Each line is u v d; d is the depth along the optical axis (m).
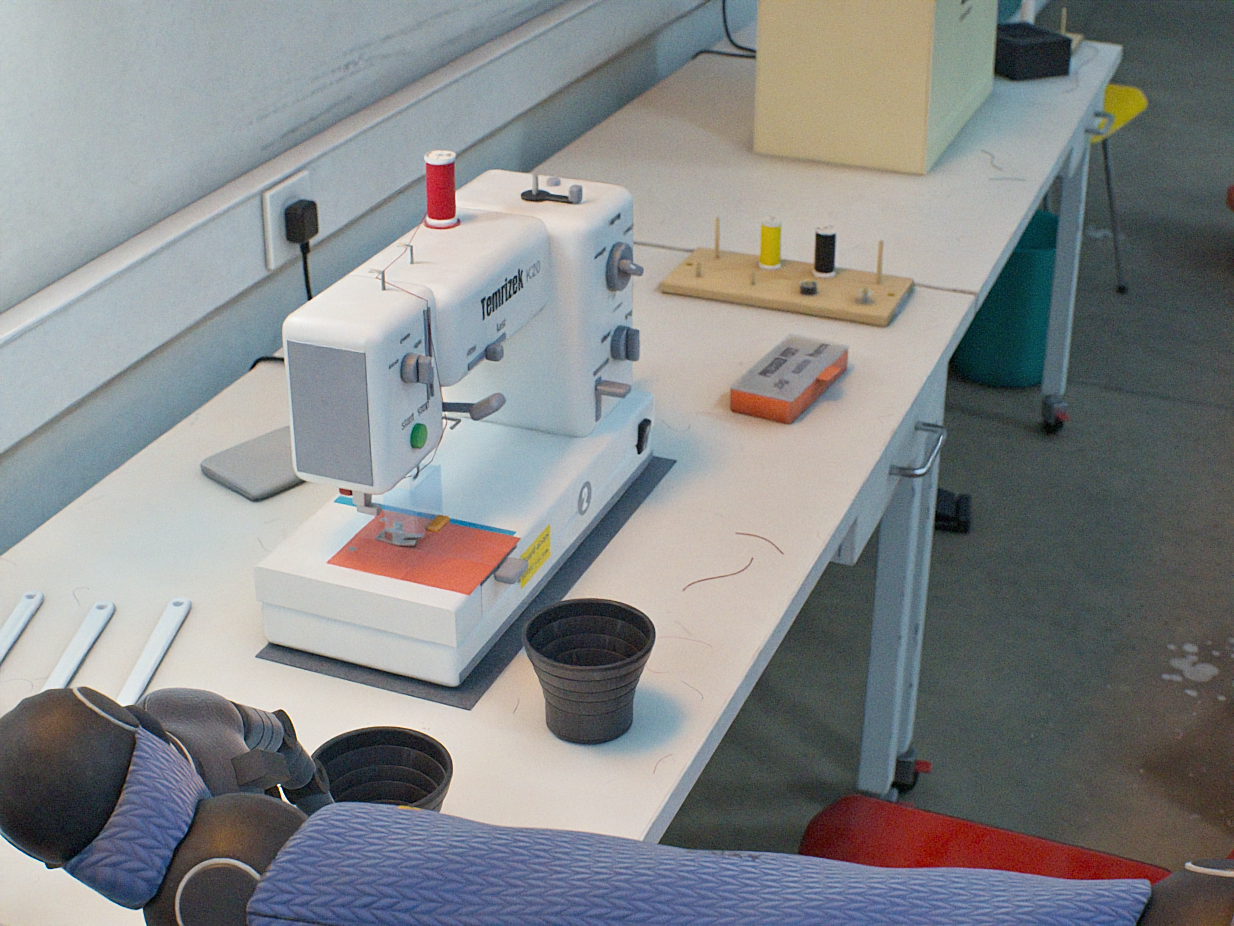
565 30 2.535
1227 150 5.135
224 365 1.946
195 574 1.523
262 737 0.969
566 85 2.676
